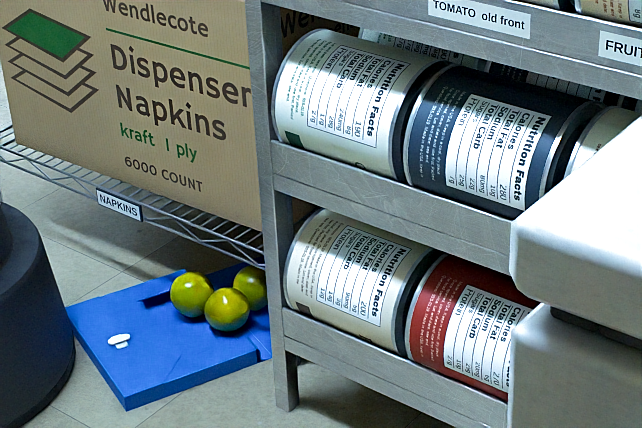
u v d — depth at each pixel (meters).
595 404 0.575
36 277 1.763
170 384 1.804
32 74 2.008
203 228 1.862
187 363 1.835
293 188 1.558
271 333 1.714
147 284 2.018
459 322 1.485
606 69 1.202
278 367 1.737
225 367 1.842
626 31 1.171
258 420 1.757
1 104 2.685
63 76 1.962
